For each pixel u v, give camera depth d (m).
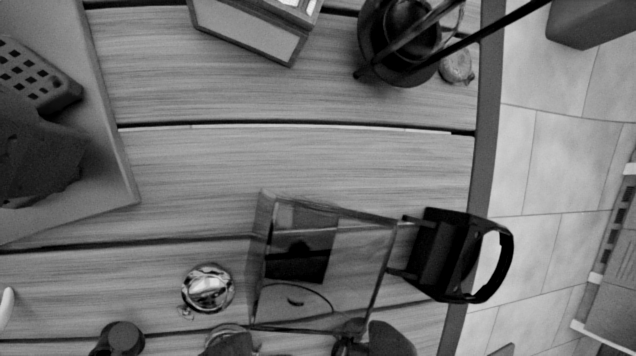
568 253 1.351
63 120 0.142
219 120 0.175
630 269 1.251
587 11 0.814
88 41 0.138
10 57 0.114
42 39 0.127
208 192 0.184
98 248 0.183
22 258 0.172
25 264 0.174
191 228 0.189
